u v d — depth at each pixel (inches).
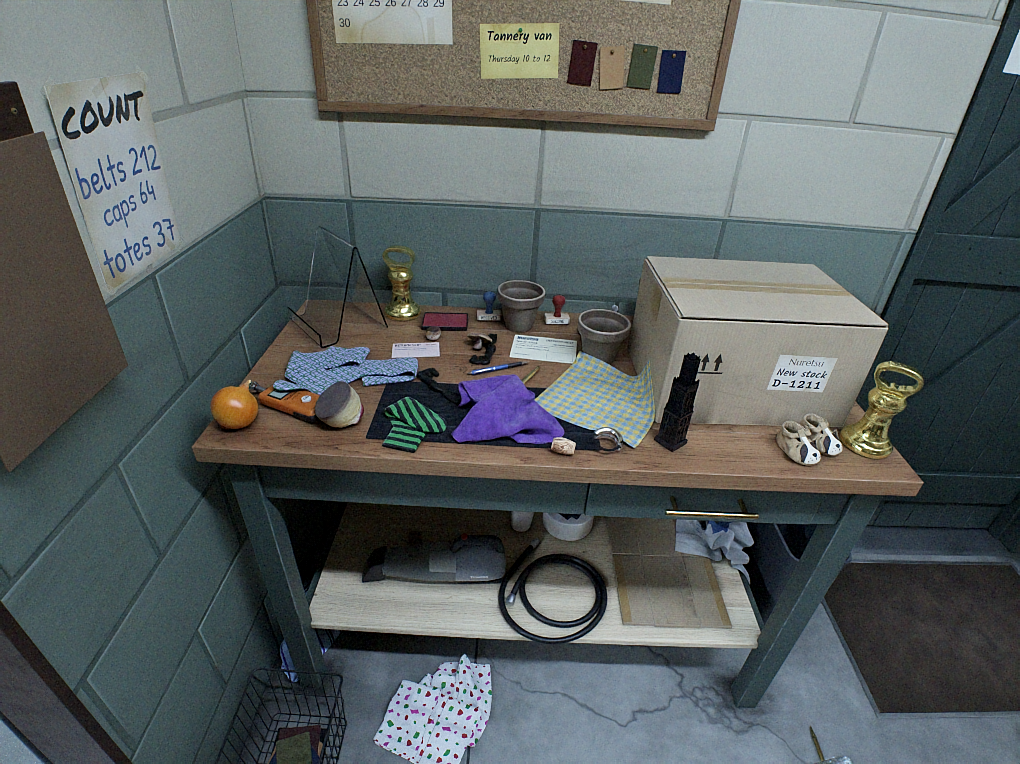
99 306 27.73
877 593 68.25
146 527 35.71
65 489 28.48
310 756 49.86
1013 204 52.33
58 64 26.22
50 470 27.42
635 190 49.61
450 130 47.22
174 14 35.10
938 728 54.27
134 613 34.54
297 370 44.03
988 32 41.45
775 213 50.27
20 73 24.09
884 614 65.66
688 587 57.21
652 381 42.09
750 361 38.19
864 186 48.61
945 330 60.30
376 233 52.50
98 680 31.22
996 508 75.47
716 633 53.17
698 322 36.49
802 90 44.54
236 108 44.33
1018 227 53.57
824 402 40.20
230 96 43.28
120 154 30.95
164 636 37.89
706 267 43.85
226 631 46.97
